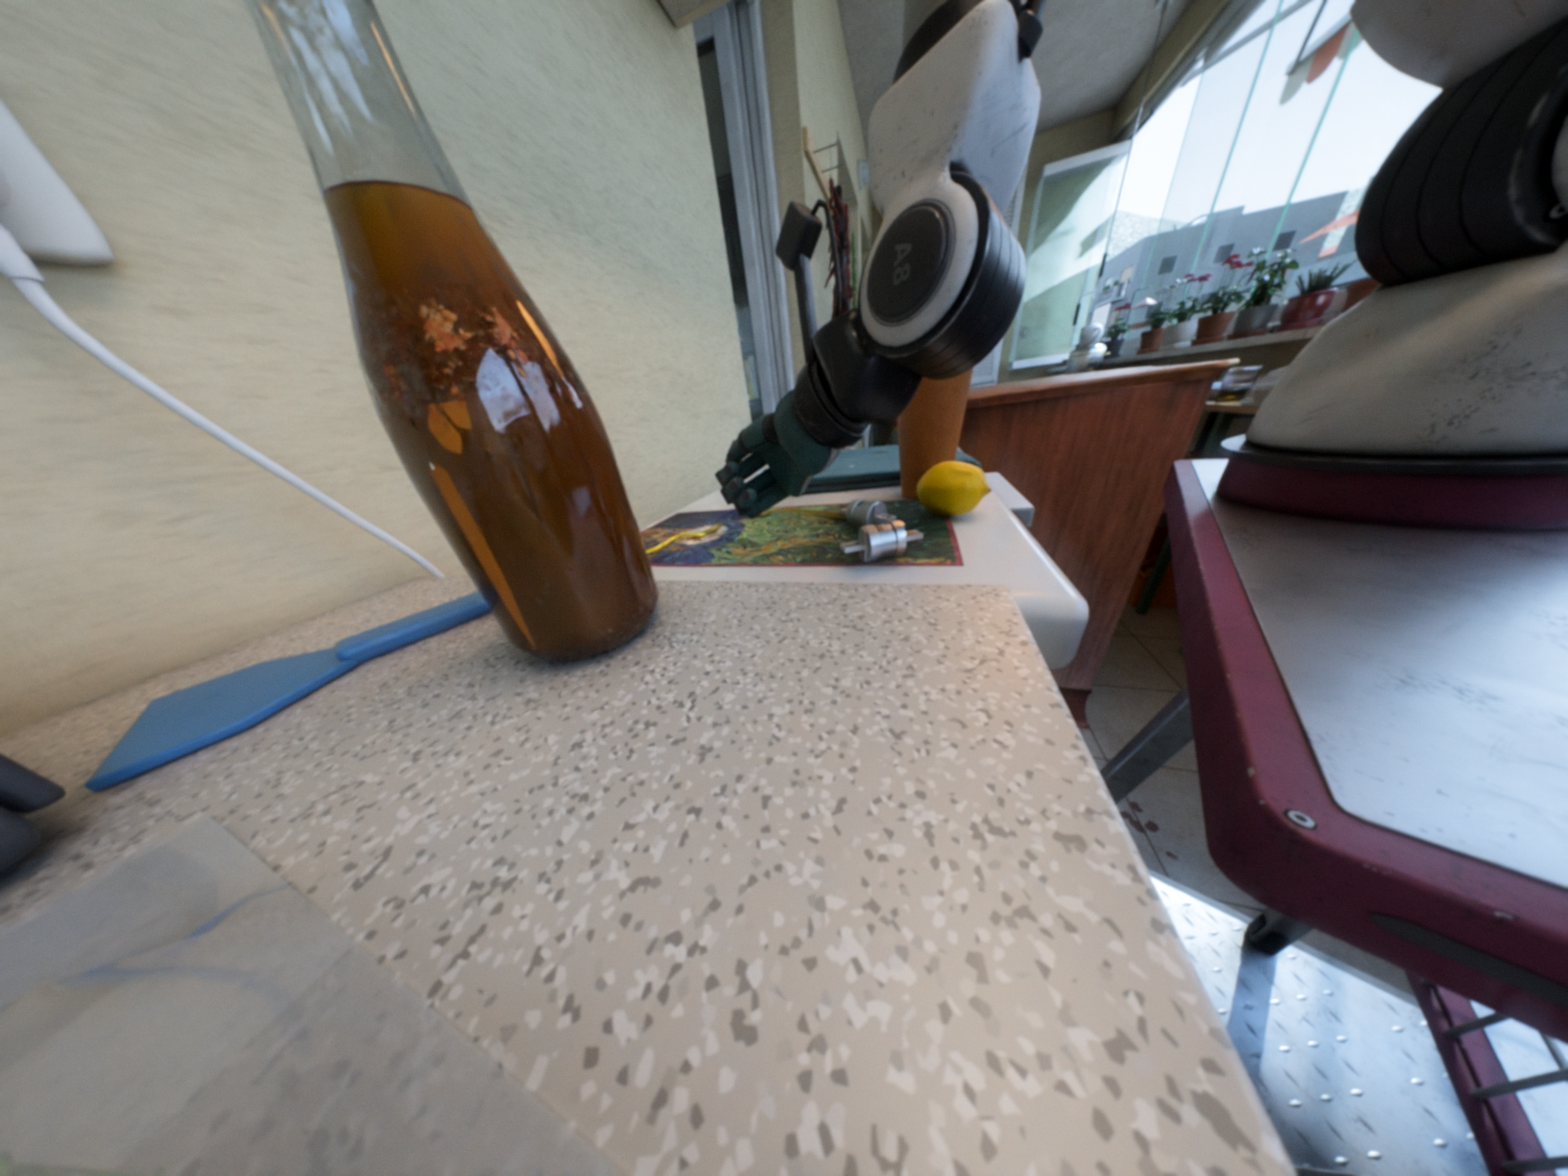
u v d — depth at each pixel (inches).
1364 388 8.36
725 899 3.02
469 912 3.18
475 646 7.57
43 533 7.26
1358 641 5.51
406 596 11.00
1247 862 3.97
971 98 6.06
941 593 7.01
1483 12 6.64
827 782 3.83
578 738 4.86
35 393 7.14
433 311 4.15
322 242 10.48
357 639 7.63
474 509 4.89
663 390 25.18
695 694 5.34
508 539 5.12
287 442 10.05
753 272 57.54
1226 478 11.36
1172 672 49.79
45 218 6.92
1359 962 25.01
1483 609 5.76
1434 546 7.50
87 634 7.69
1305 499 9.41
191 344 8.65
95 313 7.62
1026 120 6.88
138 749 5.55
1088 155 106.71
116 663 7.99
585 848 3.55
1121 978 2.35
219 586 9.15
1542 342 6.70
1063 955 2.48
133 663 8.17
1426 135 7.81
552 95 16.75
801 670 5.51
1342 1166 16.02
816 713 4.71
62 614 7.45
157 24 8.10
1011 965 2.47
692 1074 2.23
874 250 7.59
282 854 3.91
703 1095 2.16
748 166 52.86
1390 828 3.44
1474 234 7.28
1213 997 20.64
